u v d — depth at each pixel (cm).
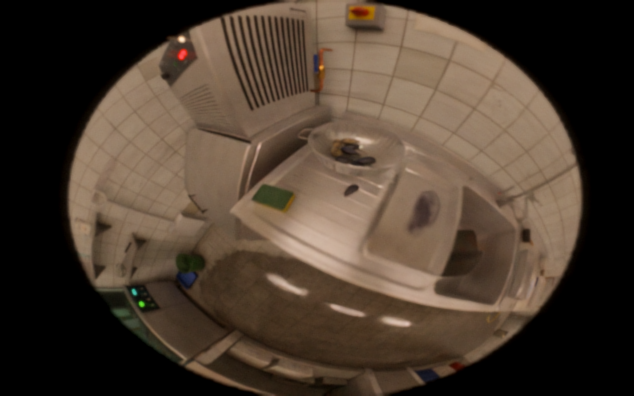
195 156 47.2
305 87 33.7
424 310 70.9
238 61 10.5
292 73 24.2
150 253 48.9
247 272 96.2
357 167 26.0
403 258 26.7
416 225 30.4
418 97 26.5
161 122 28.7
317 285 93.4
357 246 29.1
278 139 38.5
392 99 32.7
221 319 62.6
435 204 33.3
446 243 25.4
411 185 36.3
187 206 80.2
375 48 13.1
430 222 30.7
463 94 15.1
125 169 21.7
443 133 33.9
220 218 51.6
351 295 88.1
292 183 36.9
